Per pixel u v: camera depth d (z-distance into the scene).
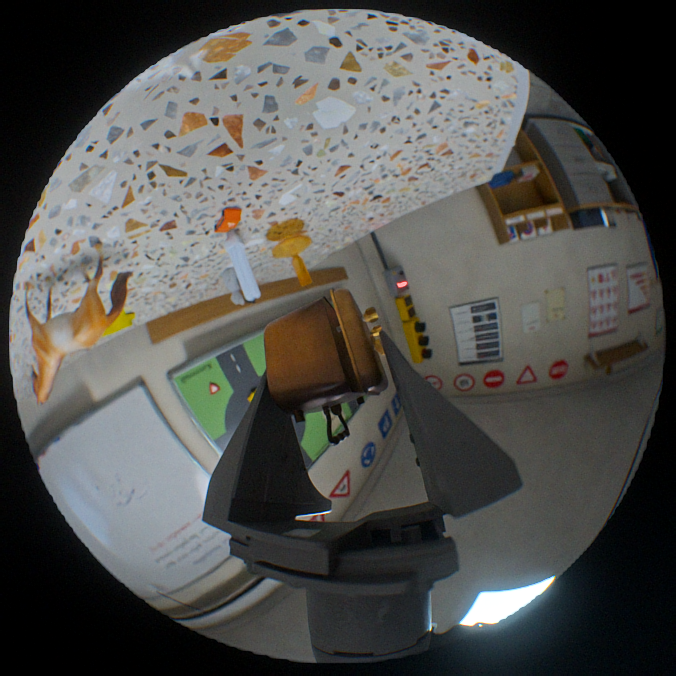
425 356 1.486
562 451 0.511
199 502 0.429
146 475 0.312
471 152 0.177
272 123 0.094
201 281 0.399
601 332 0.490
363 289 1.755
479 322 1.409
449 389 1.866
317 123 0.111
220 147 0.096
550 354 0.991
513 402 1.307
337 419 1.166
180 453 0.458
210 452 0.564
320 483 0.956
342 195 0.301
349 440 1.241
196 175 0.113
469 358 1.592
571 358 0.817
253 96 0.053
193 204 0.153
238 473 0.051
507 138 0.104
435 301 1.620
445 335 1.684
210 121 0.059
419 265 1.572
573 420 0.602
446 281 1.477
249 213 0.244
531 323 1.069
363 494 1.210
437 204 1.211
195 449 0.520
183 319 0.580
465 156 0.194
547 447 0.658
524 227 0.726
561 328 0.856
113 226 0.080
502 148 0.137
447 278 1.460
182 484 0.412
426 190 0.350
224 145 0.096
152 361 0.469
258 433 0.069
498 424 1.216
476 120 0.089
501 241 0.970
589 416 0.459
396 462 1.449
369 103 0.089
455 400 1.832
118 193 0.054
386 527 0.052
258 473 0.059
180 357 0.563
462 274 1.358
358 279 1.716
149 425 0.397
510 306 1.168
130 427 0.332
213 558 0.308
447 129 0.126
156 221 0.133
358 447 1.306
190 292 0.420
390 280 1.390
